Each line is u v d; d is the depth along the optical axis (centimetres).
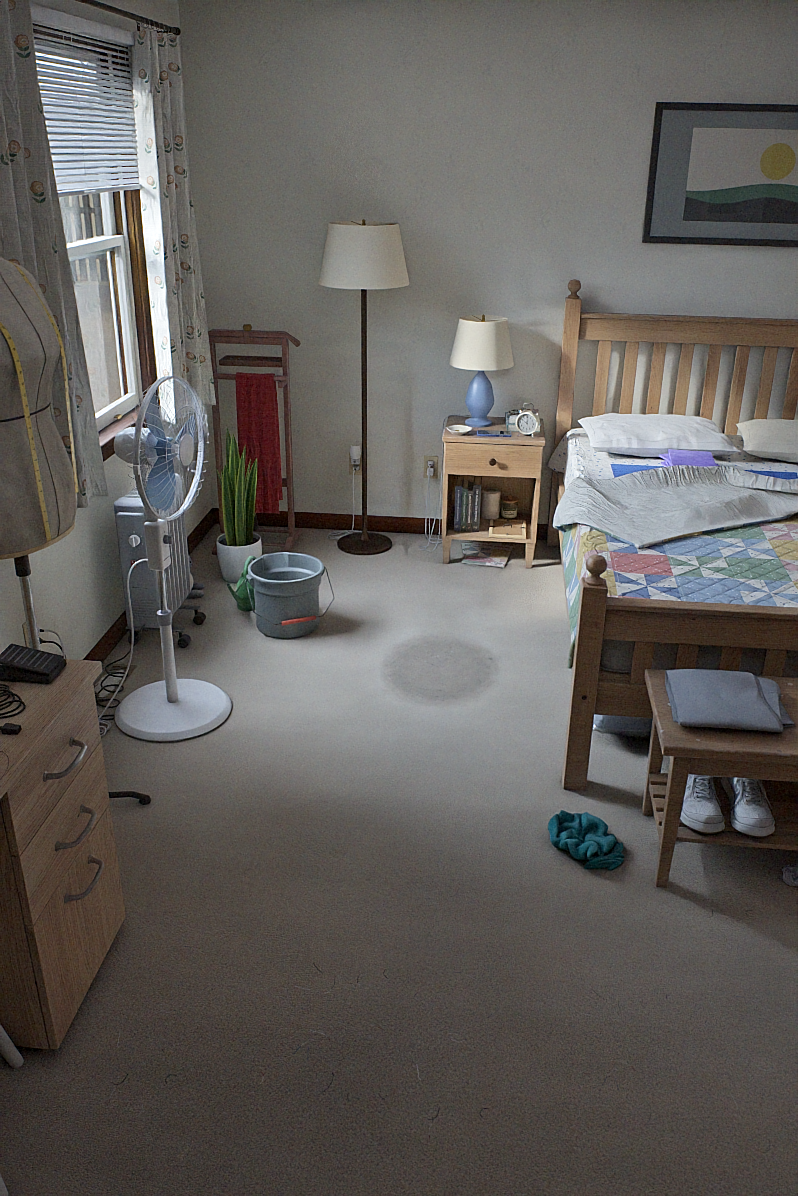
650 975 232.3
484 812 289.3
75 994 215.0
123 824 282.0
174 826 281.5
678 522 334.5
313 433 482.3
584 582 274.3
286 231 444.4
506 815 288.1
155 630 379.8
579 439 436.8
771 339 433.7
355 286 412.5
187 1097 200.7
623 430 409.5
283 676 362.0
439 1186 183.9
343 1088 203.3
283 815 286.8
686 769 243.9
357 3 403.5
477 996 226.1
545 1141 192.6
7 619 297.5
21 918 192.1
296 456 488.2
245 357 459.0
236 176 436.9
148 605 365.1
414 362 462.5
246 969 232.7
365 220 419.9
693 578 295.6
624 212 425.4
